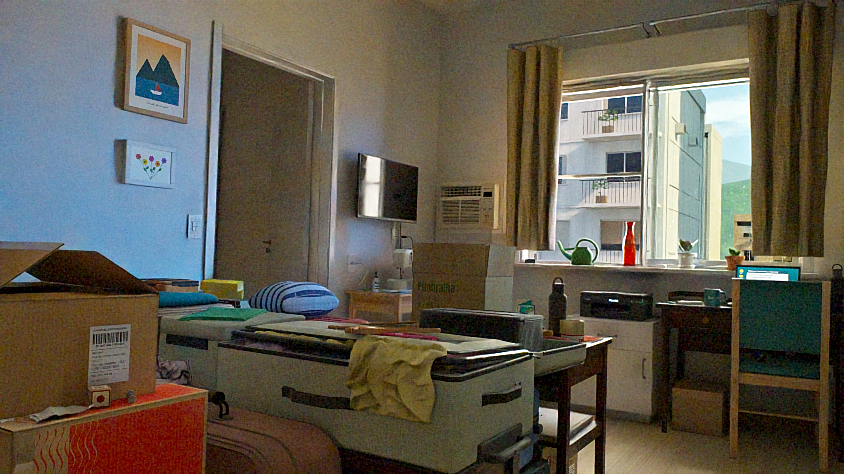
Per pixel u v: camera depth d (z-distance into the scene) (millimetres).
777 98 3666
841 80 3748
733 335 3255
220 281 2953
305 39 3865
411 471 1388
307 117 4147
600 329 3985
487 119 4987
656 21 4100
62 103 2628
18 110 2484
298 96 4347
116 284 1282
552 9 4733
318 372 1533
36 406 1050
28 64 2514
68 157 2652
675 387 3748
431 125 5134
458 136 5121
